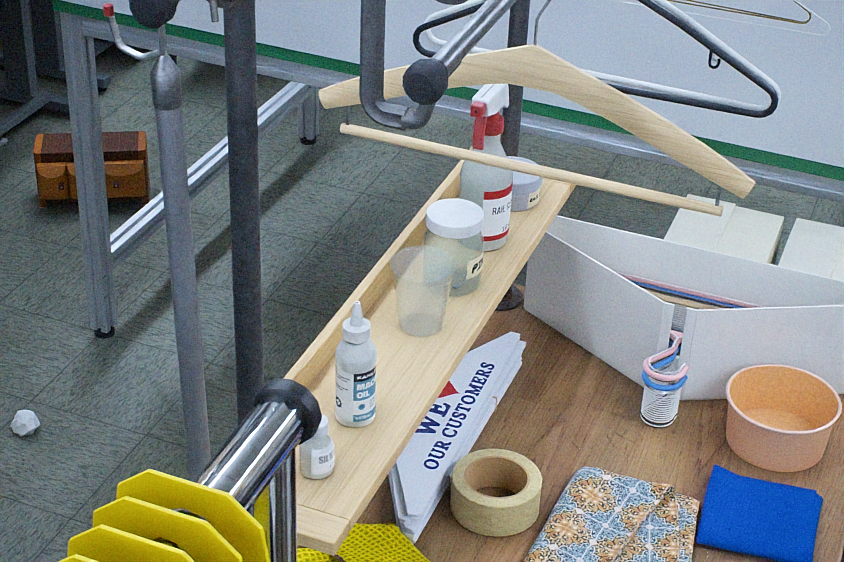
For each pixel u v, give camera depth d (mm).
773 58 2677
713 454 2002
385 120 1254
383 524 1832
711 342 2049
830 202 4429
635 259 2201
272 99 4367
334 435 1646
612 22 2765
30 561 3065
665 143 1438
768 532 1858
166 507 751
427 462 1898
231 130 1310
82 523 3165
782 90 2699
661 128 1433
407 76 1159
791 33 2642
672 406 2028
